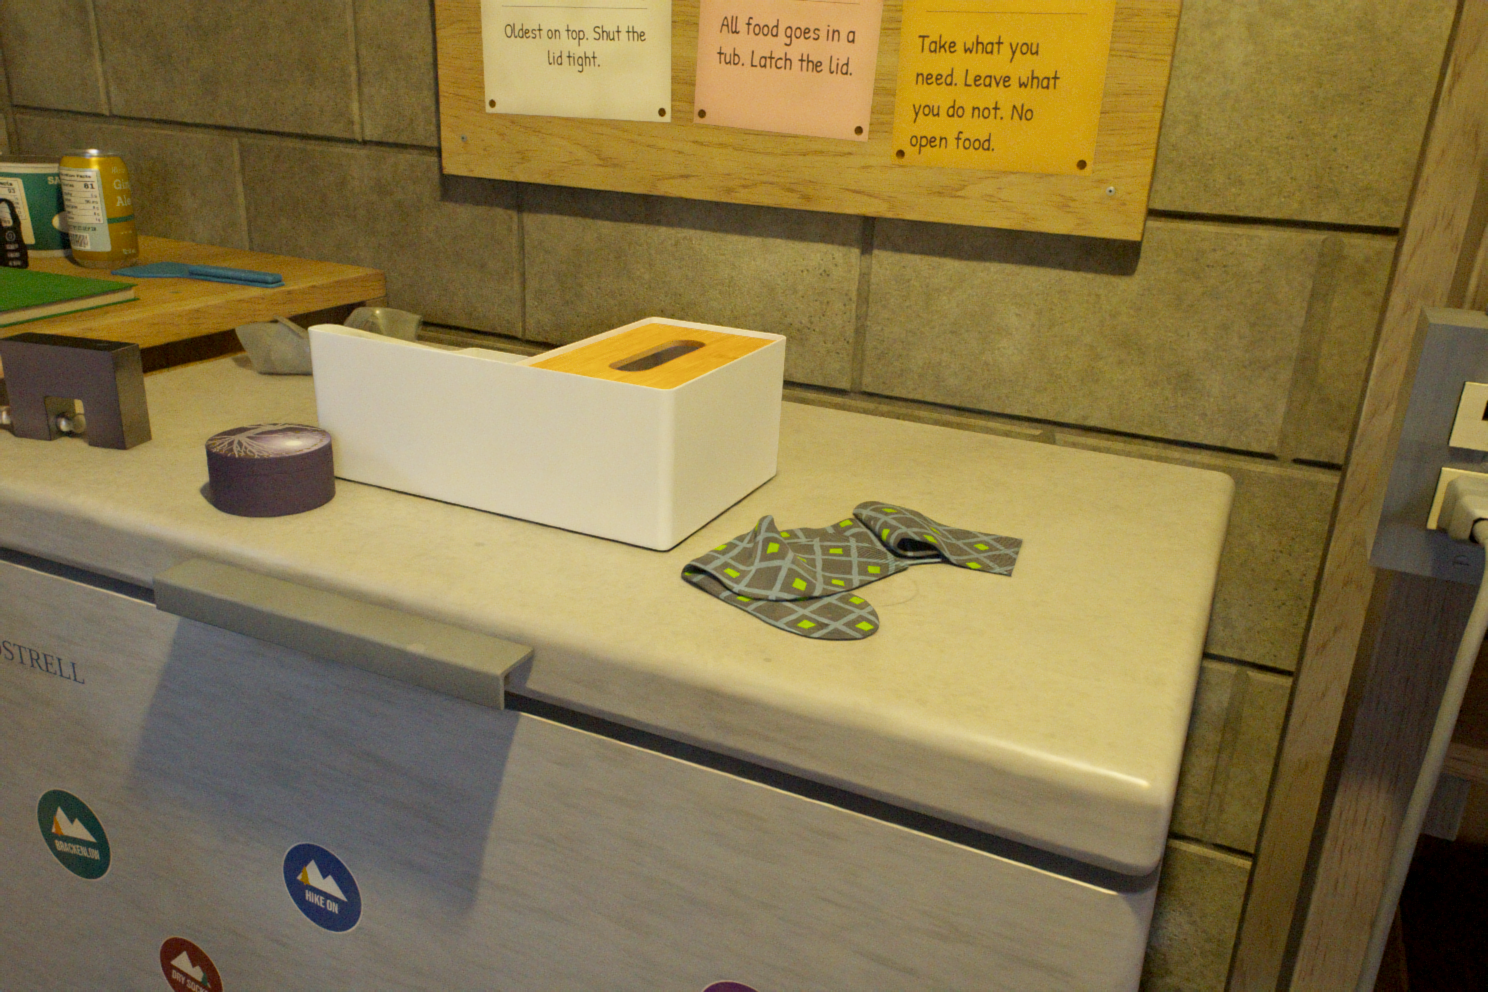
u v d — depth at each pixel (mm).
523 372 768
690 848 676
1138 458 1110
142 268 1320
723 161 1162
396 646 674
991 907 602
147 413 930
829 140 1111
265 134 1441
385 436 838
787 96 1115
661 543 765
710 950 692
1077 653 662
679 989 712
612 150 1209
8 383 914
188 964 922
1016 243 1099
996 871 595
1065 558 791
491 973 780
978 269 1121
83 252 1315
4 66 1589
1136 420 1101
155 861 902
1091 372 1106
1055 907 587
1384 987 796
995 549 794
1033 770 566
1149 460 1106
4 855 988
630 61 1171
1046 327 1111
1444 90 861
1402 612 602
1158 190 1034
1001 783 574
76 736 896
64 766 915
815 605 699
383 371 819
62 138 1575
